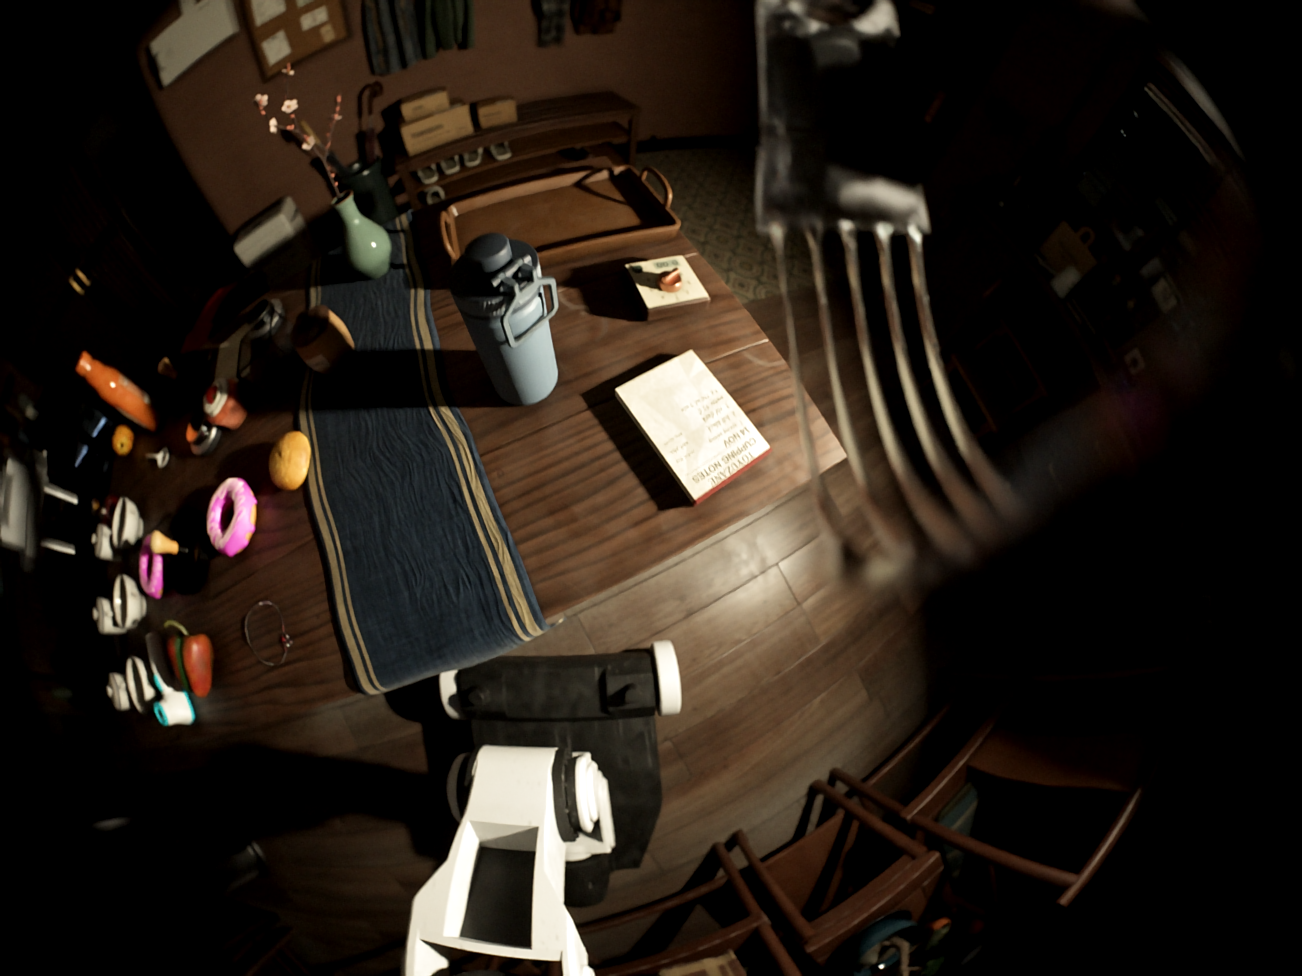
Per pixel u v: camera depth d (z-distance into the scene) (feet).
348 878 1.654
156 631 0.676
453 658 1.006
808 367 4.570
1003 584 3.835
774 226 0.322
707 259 5.066
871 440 4.313
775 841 2.595
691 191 5.736
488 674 2.465
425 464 1.211
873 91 0.190
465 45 2.704
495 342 0.966
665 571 3.547
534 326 0.975
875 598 3.637
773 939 1.106
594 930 1.653
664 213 1.715
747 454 1.303
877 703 3.219
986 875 0.782
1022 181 2.457
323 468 1.148
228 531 0.887
